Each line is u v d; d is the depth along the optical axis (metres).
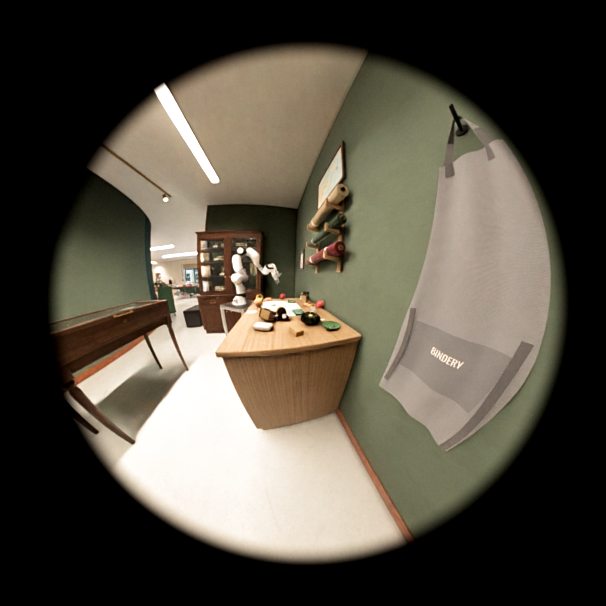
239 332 0.490
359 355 0.551
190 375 0.858
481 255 0.097
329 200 0.578
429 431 0.160
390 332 0.378
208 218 1.621
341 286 0.723
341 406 0.679
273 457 0.397
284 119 0.426
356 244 0.546
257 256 1.229
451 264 0.160
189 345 1.345
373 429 0.368
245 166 0.915
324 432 0.579
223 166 0.826
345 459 0.389
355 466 0.341
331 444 0.492
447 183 0.113
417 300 0.249
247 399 0.433
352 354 0.558
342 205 0.591
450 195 0.120
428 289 0.221
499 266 0.073
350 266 0.617
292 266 2.447
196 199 1.265
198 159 0.583
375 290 0.453
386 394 0.353
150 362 0.775
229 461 0.316
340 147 0.465
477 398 0.082
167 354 1.014
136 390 0.418
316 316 0.619
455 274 0.153
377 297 0.443
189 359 1.075
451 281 0.165
